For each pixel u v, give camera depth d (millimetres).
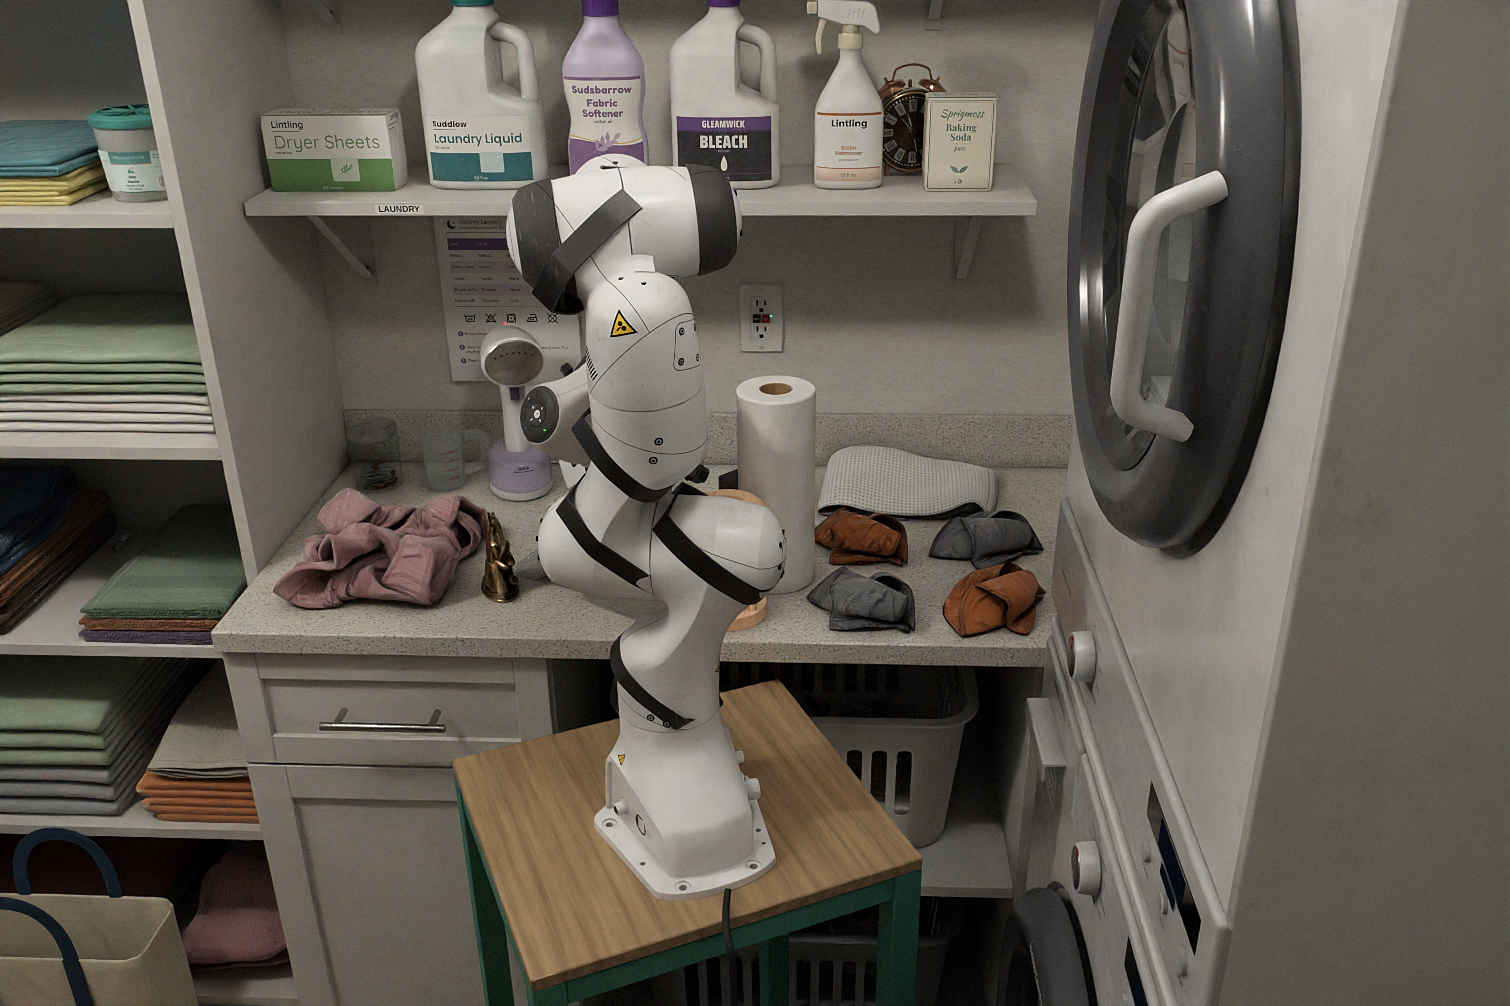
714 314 2078
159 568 2013
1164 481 908
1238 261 793
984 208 1734
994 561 1841
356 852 1885
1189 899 960
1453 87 654
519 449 2045
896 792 1963
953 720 1817
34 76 1961
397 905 1925
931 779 1876
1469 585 773
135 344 1806
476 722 1775
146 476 2244
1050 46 1878
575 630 1701
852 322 2071
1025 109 1917
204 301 1688
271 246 1890
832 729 1837
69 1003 2018
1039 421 2110
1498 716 811
